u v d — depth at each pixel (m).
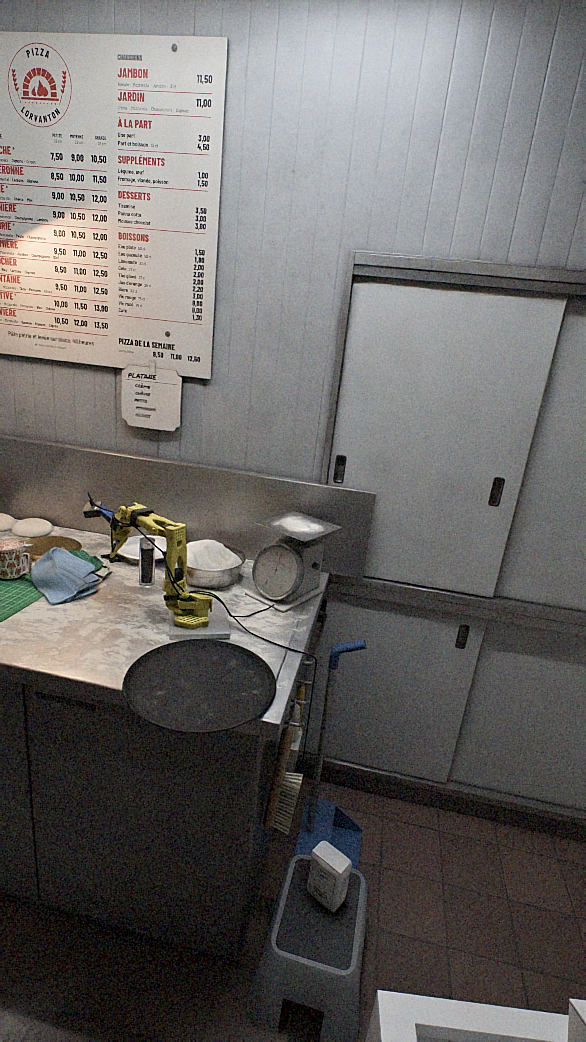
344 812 1.934
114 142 1.579
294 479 1.781
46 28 1.532
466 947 1.614
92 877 1.405
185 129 1.533
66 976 1.441
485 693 1.921
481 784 2.041
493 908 1.736
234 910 1.342
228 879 1.312
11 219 1.705
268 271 1.618
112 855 1.365
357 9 1.384
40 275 1.742
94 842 1.363
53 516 1.973
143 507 1.424
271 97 1.480
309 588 1.655
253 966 1.509
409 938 1.624
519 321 1.520
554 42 1.330
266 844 1.623
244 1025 1.380
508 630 1.832
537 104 1.374
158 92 1.518
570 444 1.615
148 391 1.789
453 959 1.578
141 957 1.502
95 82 1.540
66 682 1.189
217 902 1.344
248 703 1.162
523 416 1.594
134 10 1.478
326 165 1.505
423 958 1.574
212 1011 1.401
